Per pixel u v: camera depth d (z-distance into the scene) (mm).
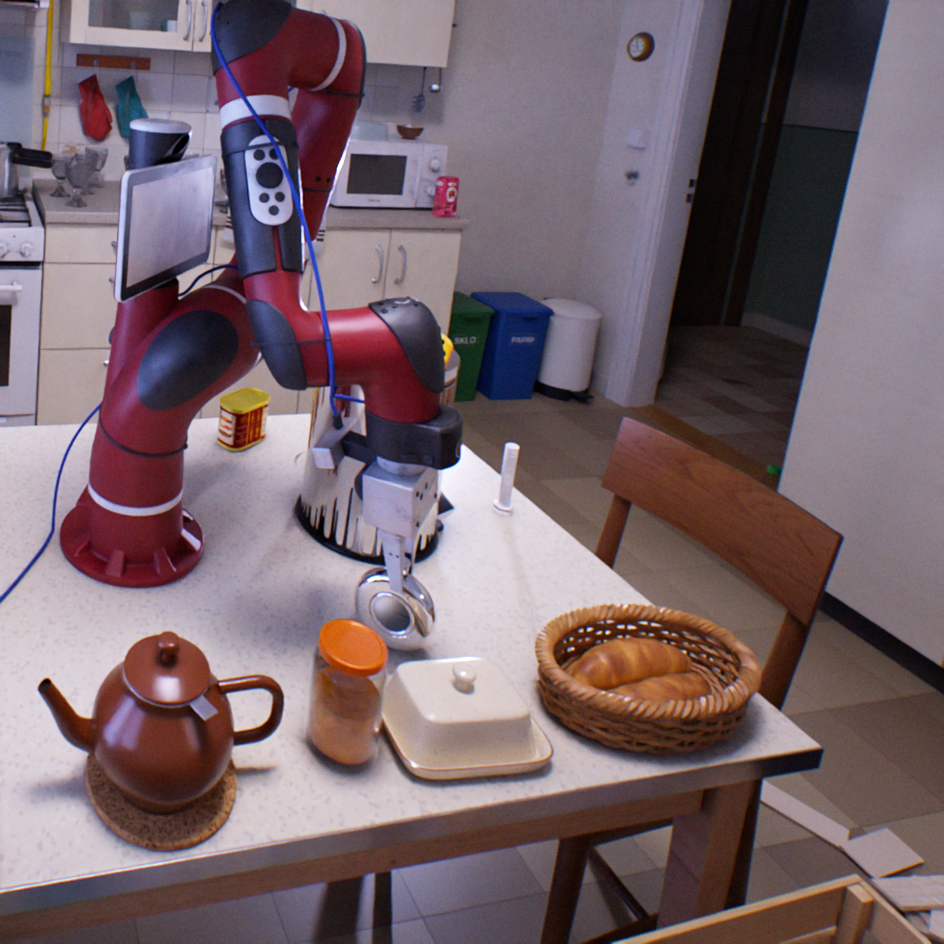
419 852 822
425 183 3008
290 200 902
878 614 2037
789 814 1597
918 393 1965
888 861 1511
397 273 2923
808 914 803
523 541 1193
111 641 938
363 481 903
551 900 1110
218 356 989
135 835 703
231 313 1023
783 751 848
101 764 720
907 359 1989
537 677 910
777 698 1171
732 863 914
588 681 890
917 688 1969
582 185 3722
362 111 3396
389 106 3419
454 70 3463
